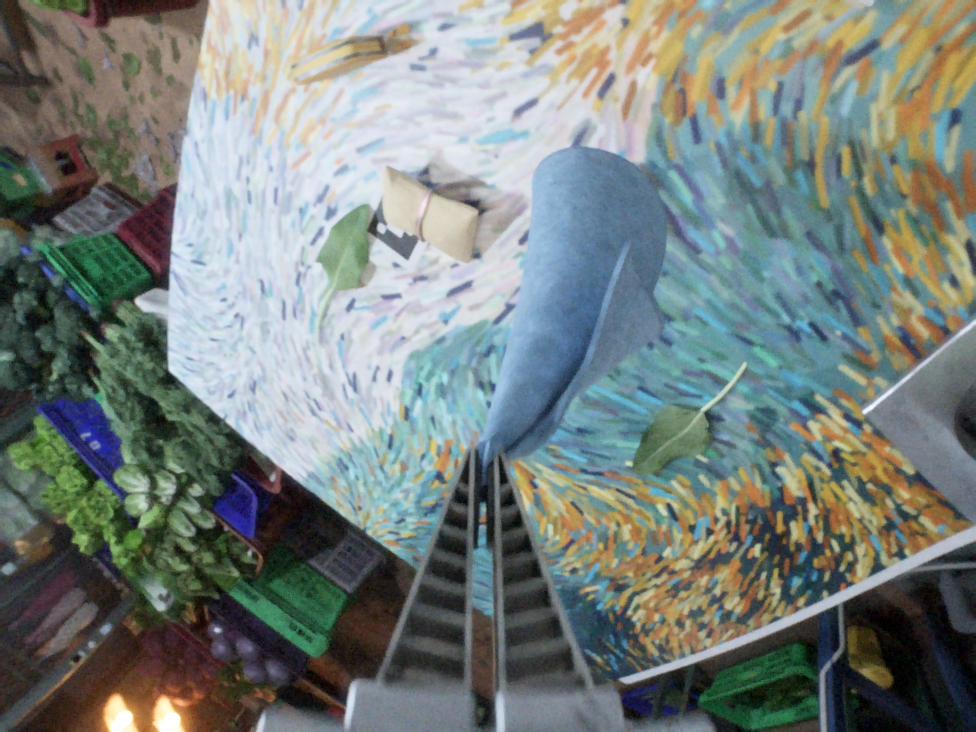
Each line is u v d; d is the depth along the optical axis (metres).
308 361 0.863
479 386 0.741
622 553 0.821
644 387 0.637
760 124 0.426
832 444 0.569
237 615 2.580
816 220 0.451
